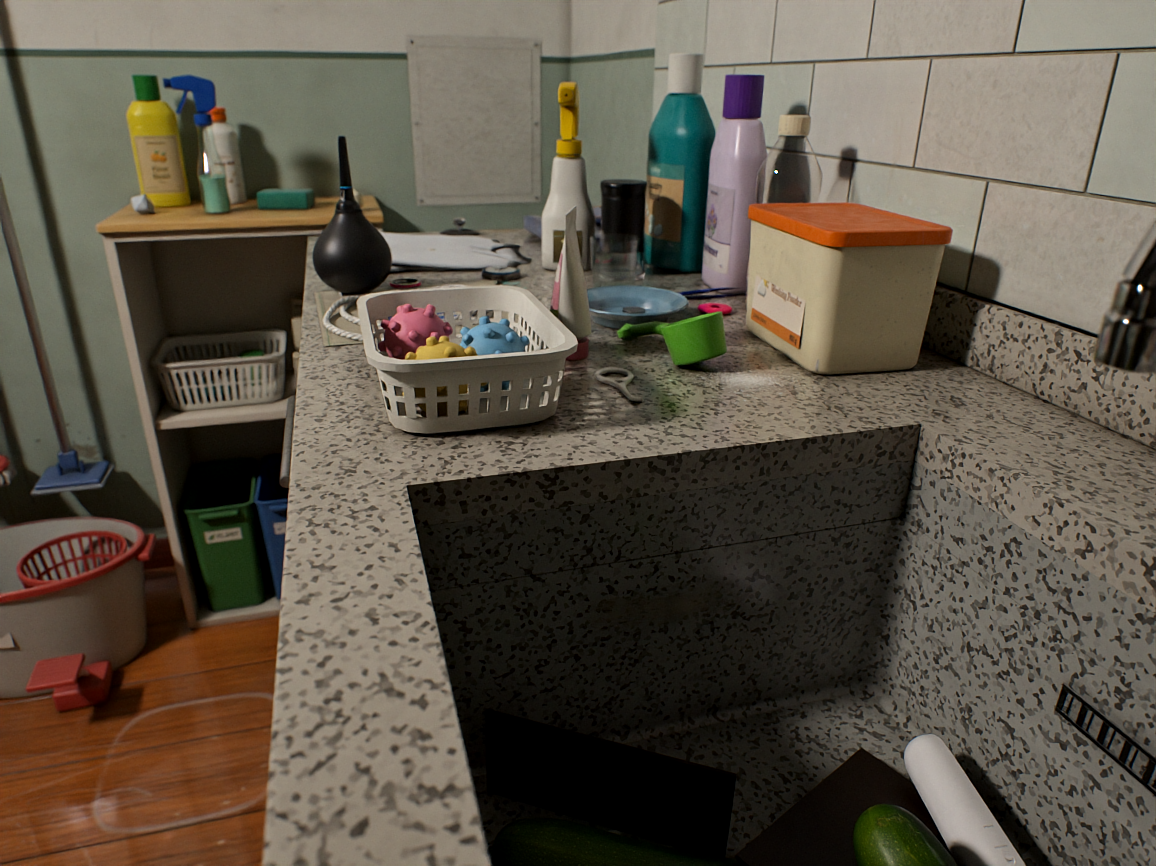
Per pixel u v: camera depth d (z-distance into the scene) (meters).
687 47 1.217
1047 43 0.614
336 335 0.781
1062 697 0.485
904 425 0.591
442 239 1.214
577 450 0.543
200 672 1.651
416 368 0.523
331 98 1.720
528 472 0.513
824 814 0.520
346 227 0.887
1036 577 0.505
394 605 0.378
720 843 0.518
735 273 0.945
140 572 1.652
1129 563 0.440
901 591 0.634
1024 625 0.517
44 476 1.765
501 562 0.534
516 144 1.866
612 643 0.587
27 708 1.545
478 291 0.720
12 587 1.706
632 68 1.471
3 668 1.528
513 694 0.577
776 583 0.612
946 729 0.595
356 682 0.329
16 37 1.520
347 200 0.891
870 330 0.677
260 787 1.382
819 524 0.603
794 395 0.646
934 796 0.526
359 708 0.315
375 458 0.527
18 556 1.698
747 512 0.579
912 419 0.602
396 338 0.636
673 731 0.629
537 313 0.656
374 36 1.698
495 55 1.779
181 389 1.756
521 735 0.542
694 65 0.994
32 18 1.516
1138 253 0.281
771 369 0.705
